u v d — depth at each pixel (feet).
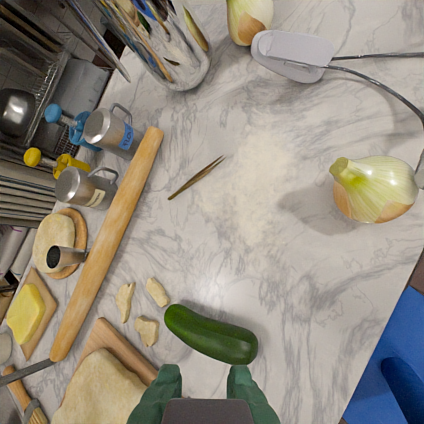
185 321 1.031
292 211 1.046
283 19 1.257
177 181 1.374
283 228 1.050
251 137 1.209
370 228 0.903
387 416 2.864
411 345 2.888
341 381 0.854
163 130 1.505
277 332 0.981
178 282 1.242
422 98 0.906
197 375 1.100
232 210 1.180
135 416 0.414
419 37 0.950
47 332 1.643
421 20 0.959
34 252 1.680
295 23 1.219
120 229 1.393
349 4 1.108
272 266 1.040
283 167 1.102
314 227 0.993
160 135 1.402
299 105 1.125
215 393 1.048
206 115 1.370
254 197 1.138
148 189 1.467
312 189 1.026
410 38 0.964
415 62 0.940
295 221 1.032
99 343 1.341
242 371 0.543
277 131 1.151
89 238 1.631
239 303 1.075
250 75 1.284
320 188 1.012
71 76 5.639
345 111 1.025
